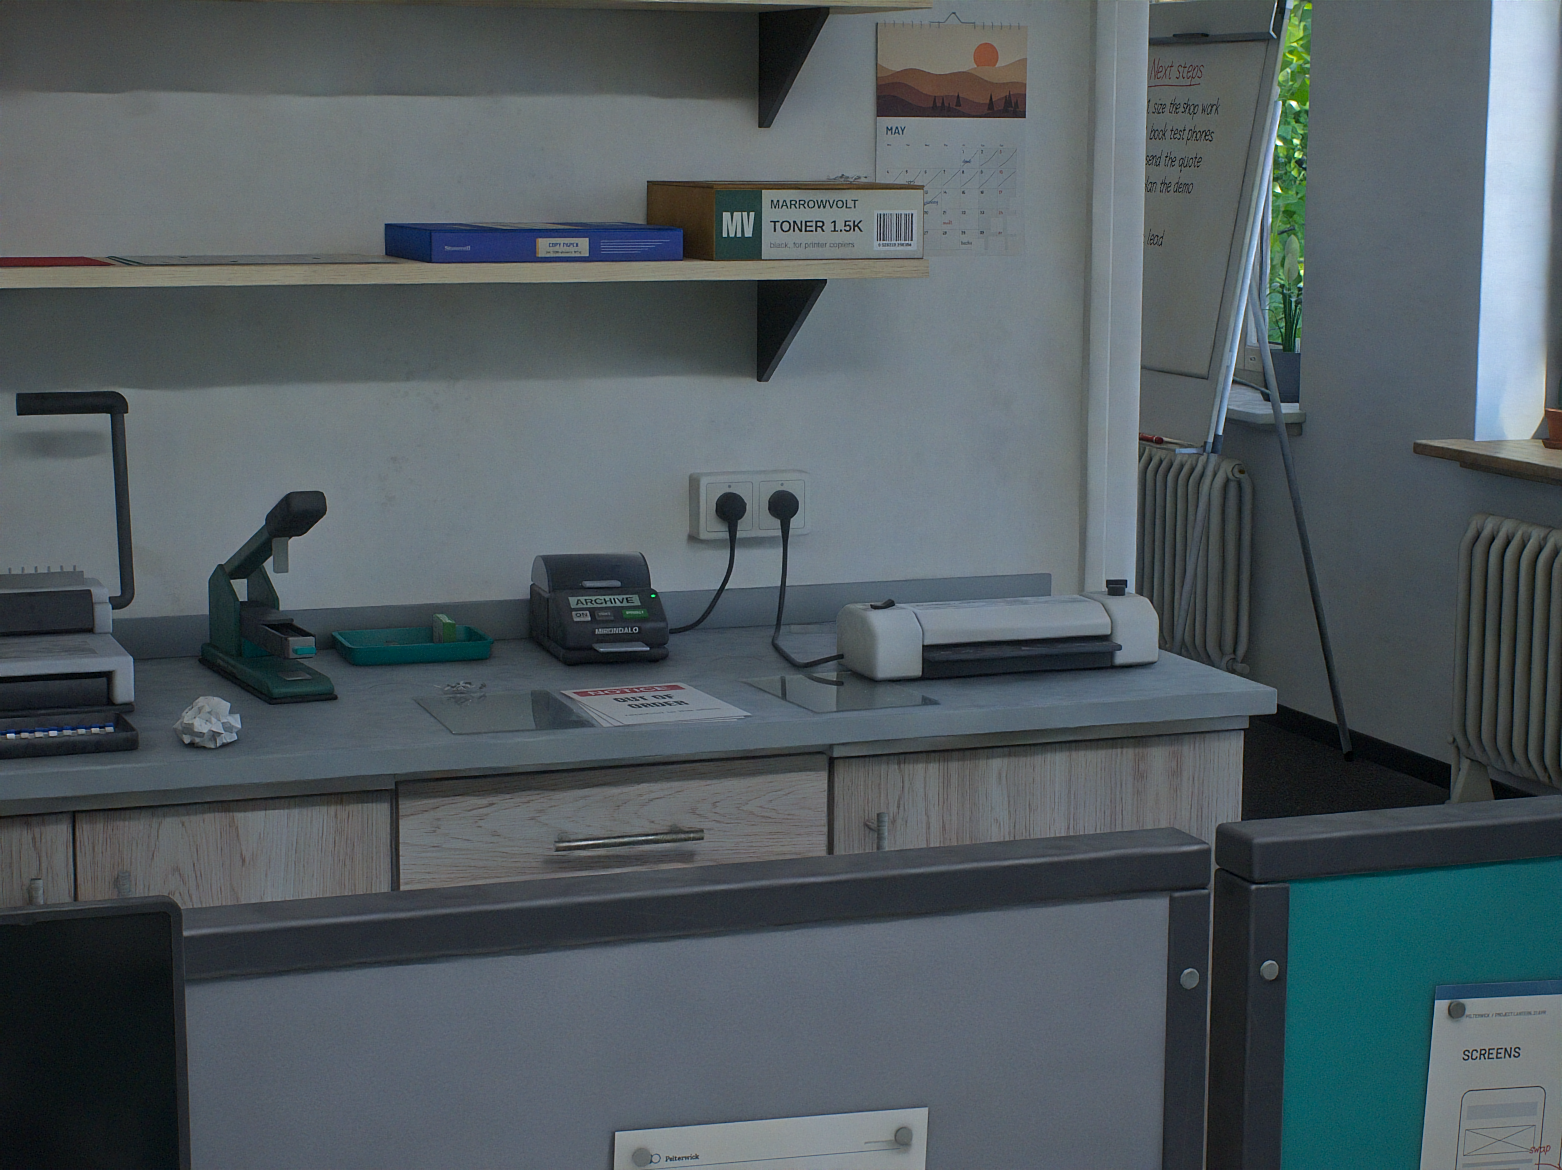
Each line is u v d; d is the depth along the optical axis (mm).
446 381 3784
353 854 3238
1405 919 1469
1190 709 3511
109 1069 1035
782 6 3650
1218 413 6937
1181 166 7169
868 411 3989
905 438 4013
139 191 3619
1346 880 1454
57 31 3561
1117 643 3636
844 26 3903
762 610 3958
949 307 4009
